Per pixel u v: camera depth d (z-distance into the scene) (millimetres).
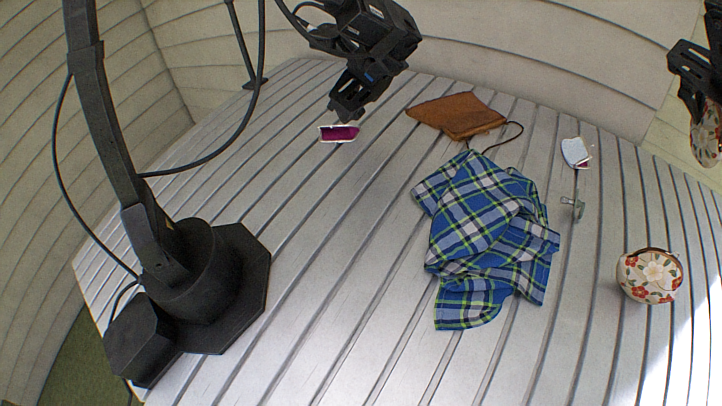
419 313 346
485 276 337
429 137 519
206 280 285
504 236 373
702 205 416
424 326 325
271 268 374
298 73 731
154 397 261
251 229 413
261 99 656
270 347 312
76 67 95
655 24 325
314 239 399
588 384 268
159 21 927
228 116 626
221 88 1185
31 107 524
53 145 147
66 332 997
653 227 389
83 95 113
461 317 327
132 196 197
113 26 778
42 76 514
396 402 277
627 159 490
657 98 438
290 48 839
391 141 515
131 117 1172
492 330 318
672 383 244
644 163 485
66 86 118
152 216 223
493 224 352
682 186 448
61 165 830
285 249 391
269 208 435
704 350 257
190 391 273
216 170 506
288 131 555
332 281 361
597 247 387
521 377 283
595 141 520
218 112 645
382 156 492
